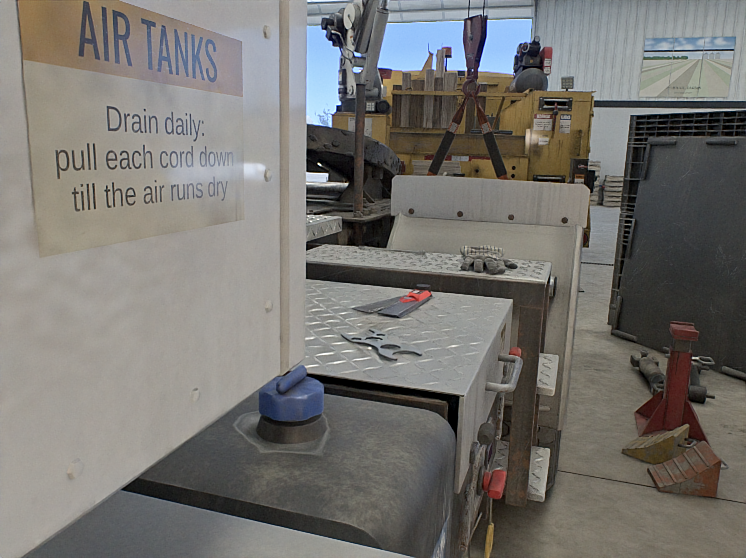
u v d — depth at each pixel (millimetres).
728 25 15651
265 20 376
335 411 764
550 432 1978
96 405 269
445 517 747
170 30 292
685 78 16119
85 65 245
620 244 4671
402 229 2095
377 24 5813
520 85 7690
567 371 1803
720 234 3846
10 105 216
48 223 235
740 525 2224
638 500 2367
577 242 1919
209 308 346
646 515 2269
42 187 231
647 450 2657
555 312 1841
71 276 249
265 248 402
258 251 394
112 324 274
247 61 360
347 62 6161
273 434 679
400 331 1107
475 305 1311
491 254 1618
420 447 687
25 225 226
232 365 376
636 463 2652
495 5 16925
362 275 1513
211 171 335
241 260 375
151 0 279
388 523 561
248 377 396
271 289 415
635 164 4555
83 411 262
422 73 9325
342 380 1189
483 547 2057
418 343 1041
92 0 246
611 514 2269
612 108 16817
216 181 340
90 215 255
